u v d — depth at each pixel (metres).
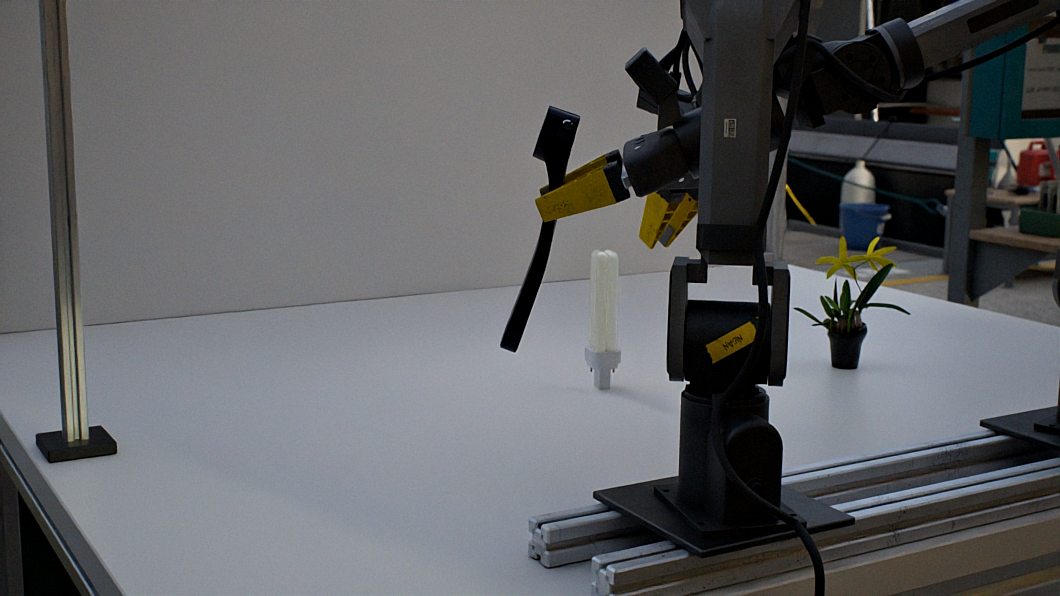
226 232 1.823
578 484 1.160
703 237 0.957
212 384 1.471
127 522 1.059
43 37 1.161
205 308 1.826
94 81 1.705
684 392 1.000
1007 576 1.094
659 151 1.106
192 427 1.312
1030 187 6.851
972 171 2.892
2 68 1.650
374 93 1.895
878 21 11.928
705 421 0.970
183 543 1.018
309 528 1.051
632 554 0.926
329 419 1.344
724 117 0.938
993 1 1.112
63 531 1.105
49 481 1.152
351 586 0.943
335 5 1.845
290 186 1.857
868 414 1.383
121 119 1.730
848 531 0.998
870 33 1.126
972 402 1.433
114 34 1.708
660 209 1.347
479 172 1.997
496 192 2.017
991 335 1.754
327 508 1.095
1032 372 1.564
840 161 9.809
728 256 0.954
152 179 1.762
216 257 1.822
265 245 1.853
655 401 1.423
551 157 1.141
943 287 6.747
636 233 2.155
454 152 1.972
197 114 1.777
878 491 1.130
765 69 0.932
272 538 1.030
